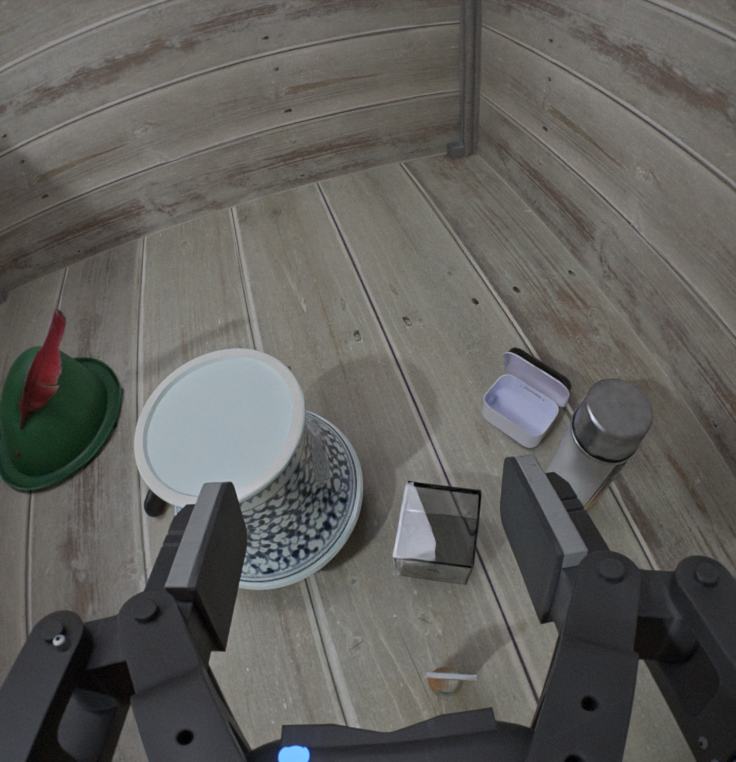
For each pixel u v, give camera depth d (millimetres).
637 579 75
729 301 445
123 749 399
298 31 677
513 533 114
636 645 77
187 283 797
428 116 878
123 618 76
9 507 578
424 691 424
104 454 615
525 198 825
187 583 85
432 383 629
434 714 410
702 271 473
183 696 57
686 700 68
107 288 822
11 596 502
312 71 743
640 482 520
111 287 822
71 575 518
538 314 680
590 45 495
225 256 827
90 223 830
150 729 52
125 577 514
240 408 394
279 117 797
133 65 631
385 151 919
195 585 84
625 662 57
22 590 507
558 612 88
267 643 464
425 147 935
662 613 73
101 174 763
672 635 73
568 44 534
